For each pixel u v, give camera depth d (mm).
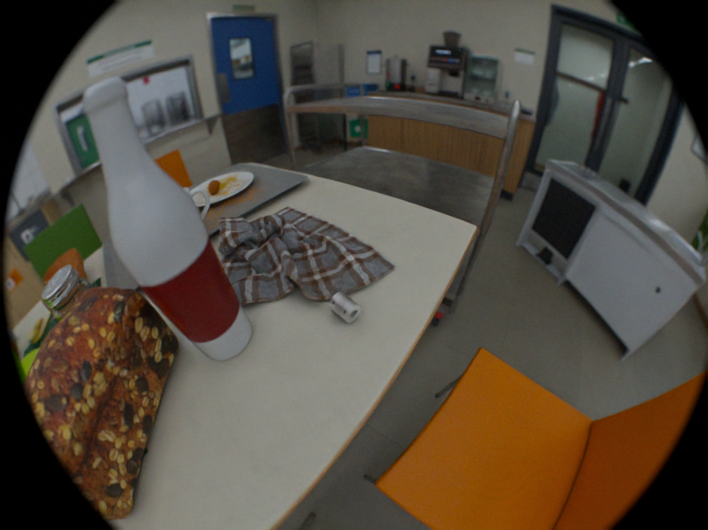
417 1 1673
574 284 1158
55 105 610
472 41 1727
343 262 336
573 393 762
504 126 582
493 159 1981
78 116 2246
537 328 1059
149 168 116
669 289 534
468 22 1594
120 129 87
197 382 210
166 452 144
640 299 709
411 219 447
